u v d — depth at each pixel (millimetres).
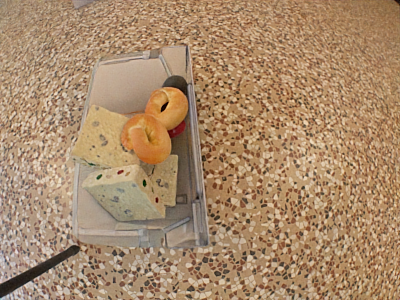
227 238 439
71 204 449
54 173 476
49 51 662
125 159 371
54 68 621
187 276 403
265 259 420
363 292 367
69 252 368
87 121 352
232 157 513
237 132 540
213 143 525
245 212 462
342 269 400
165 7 767
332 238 435
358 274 390
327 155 525
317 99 601
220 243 434
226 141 529
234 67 630
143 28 701
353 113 592
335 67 677
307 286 389
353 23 878
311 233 442
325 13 869
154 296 380
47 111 549
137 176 325
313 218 457
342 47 744
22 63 642
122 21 723
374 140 555
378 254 408
